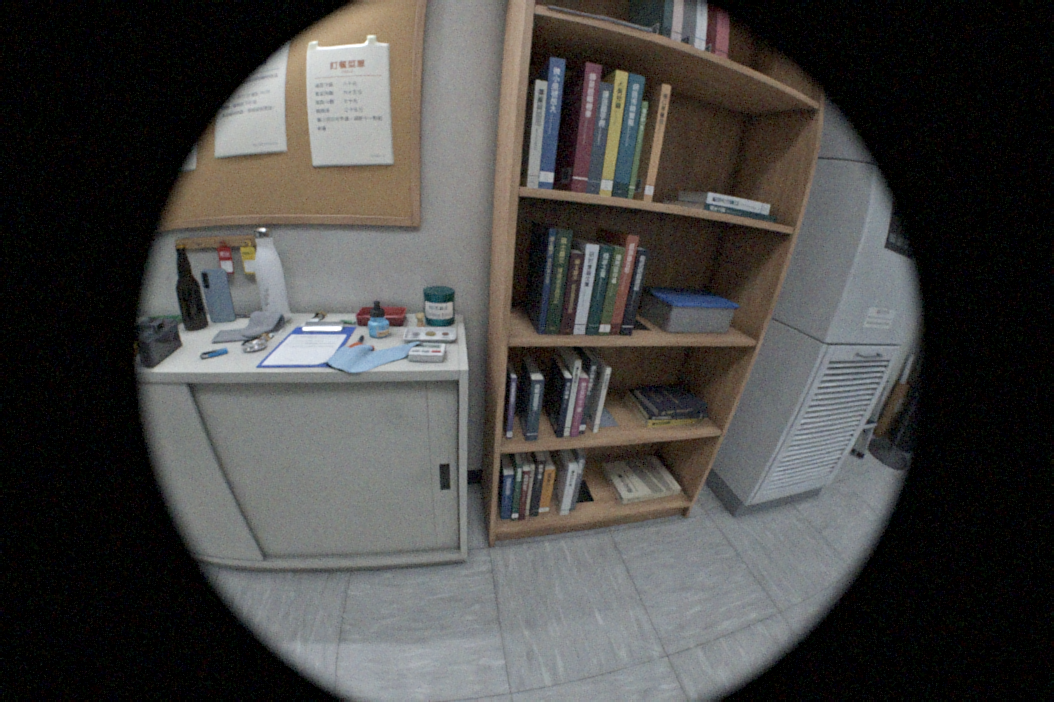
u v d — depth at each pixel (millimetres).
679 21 610
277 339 800
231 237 831
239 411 707
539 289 857
